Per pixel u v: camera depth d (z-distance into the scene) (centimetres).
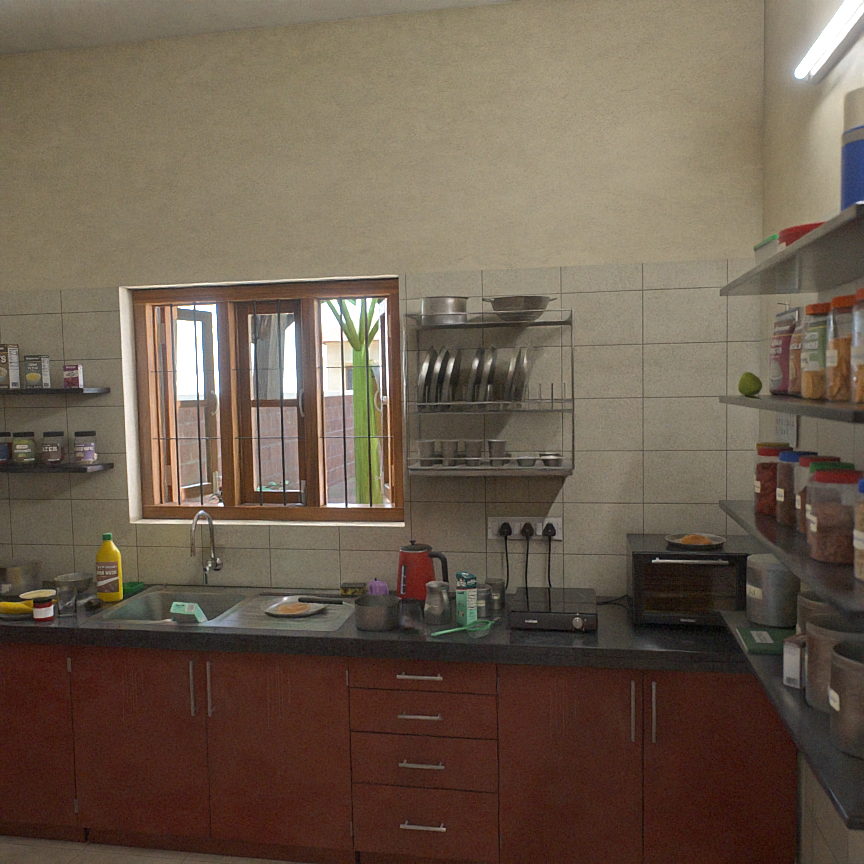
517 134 302.2
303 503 344.3
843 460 201.2
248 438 341.0
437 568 318.6
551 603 275.1
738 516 201.7
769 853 246.6
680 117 291.5
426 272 311.9
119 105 329.8
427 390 296.2
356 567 324.6
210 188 325.3
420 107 308.0
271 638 267.5
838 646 147.5
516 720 257.9
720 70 288.0
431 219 310.2
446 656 257.3
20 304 343.3
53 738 288.8
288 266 321.7
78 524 345.7
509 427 309.6
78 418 342.2
